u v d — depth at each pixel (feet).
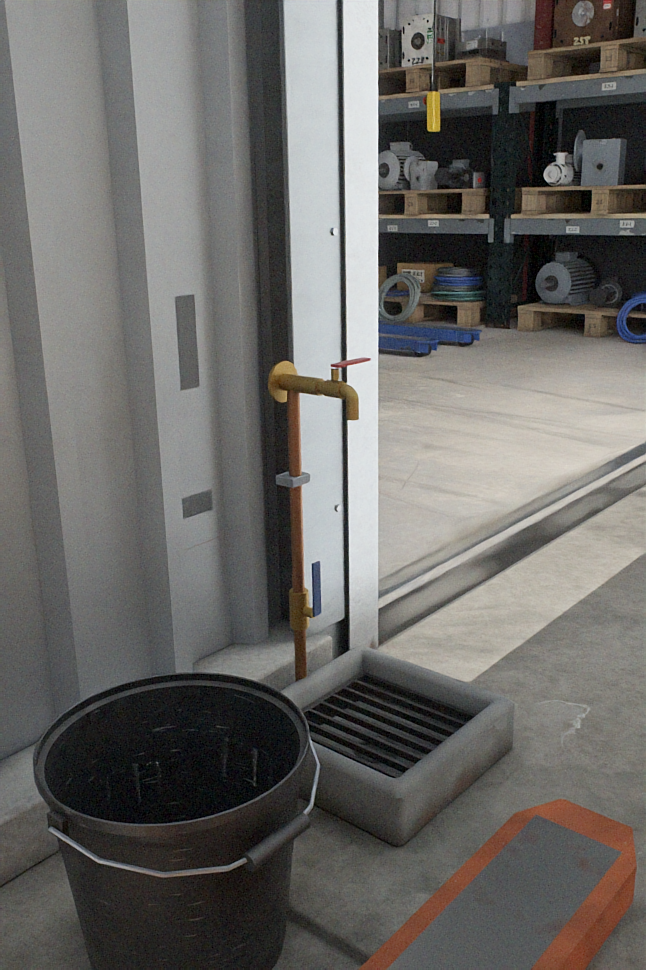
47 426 3.842
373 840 3.967
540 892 3.265
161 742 3.657
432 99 16.606
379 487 8.778
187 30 4.154
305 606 4.626
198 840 2.833
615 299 17.792
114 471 4.286
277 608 5.373
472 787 4.309
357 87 4.602
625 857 3.435
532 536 7.431
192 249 4.404
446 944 3.046
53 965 3.349
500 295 18.778
